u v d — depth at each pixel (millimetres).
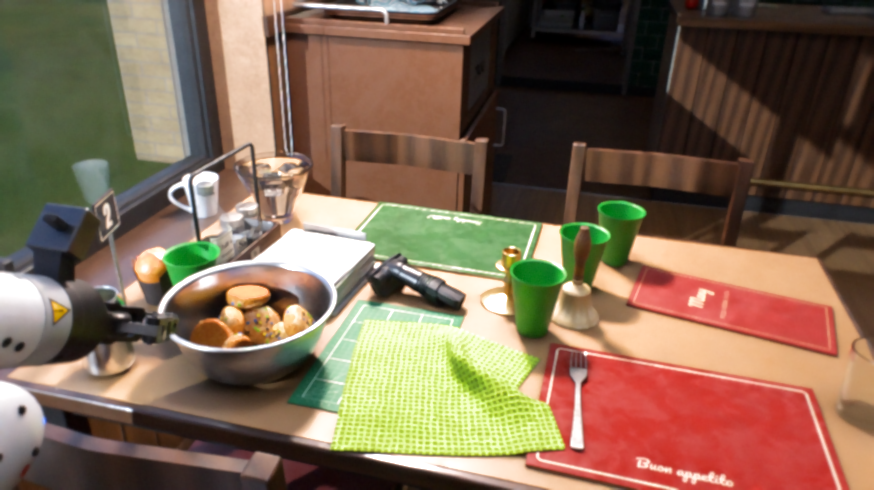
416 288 1110
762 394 918
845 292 2680
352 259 1141
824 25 2889
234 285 1031
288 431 837
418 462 797
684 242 1350
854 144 3109
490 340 1021
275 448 832
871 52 2936
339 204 1479
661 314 1104
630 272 1231
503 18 5464
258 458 633
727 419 871
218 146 2001
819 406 907
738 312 1107
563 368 958
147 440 1554
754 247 3024
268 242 1246
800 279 1224
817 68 3010
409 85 1908
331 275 1090
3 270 532
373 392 901
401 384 917
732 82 3115
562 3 8443
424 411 869
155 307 1085
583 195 3531
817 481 780
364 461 803
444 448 814
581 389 917
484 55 2219
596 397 903
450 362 948
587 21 7758
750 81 3096
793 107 3101
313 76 1964
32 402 458
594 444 823
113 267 1487
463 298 1103
